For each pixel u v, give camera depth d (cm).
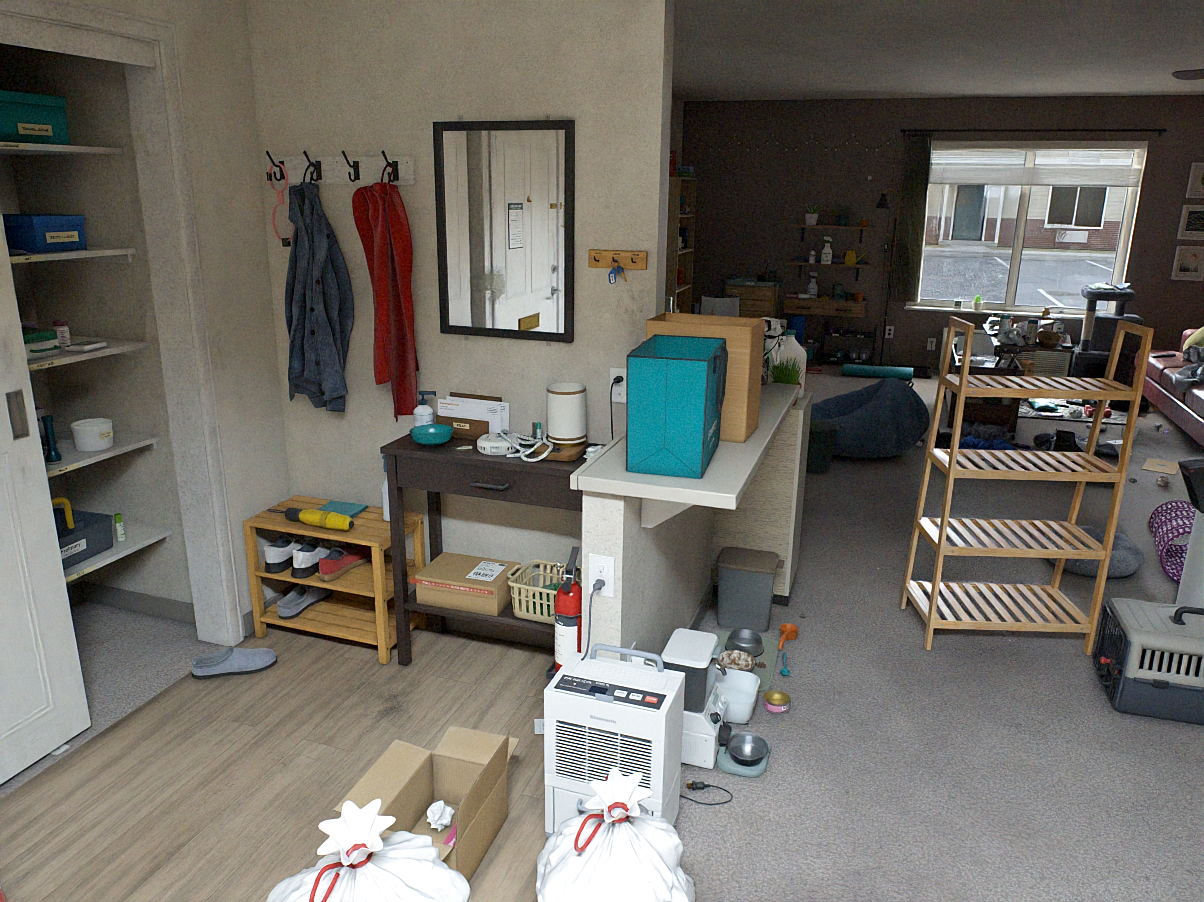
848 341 845.7
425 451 275.0
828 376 787.0
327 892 150.0
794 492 335.1
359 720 270.6
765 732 267.7
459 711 276.1
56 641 248.3
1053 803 237.6
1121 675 275.4
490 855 216.5
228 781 241.7
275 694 283.6
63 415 322.5
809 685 293.6
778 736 265.8
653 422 214.1
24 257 253.9
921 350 826.0
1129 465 539.4
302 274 290.5
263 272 309.5
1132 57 523.8
